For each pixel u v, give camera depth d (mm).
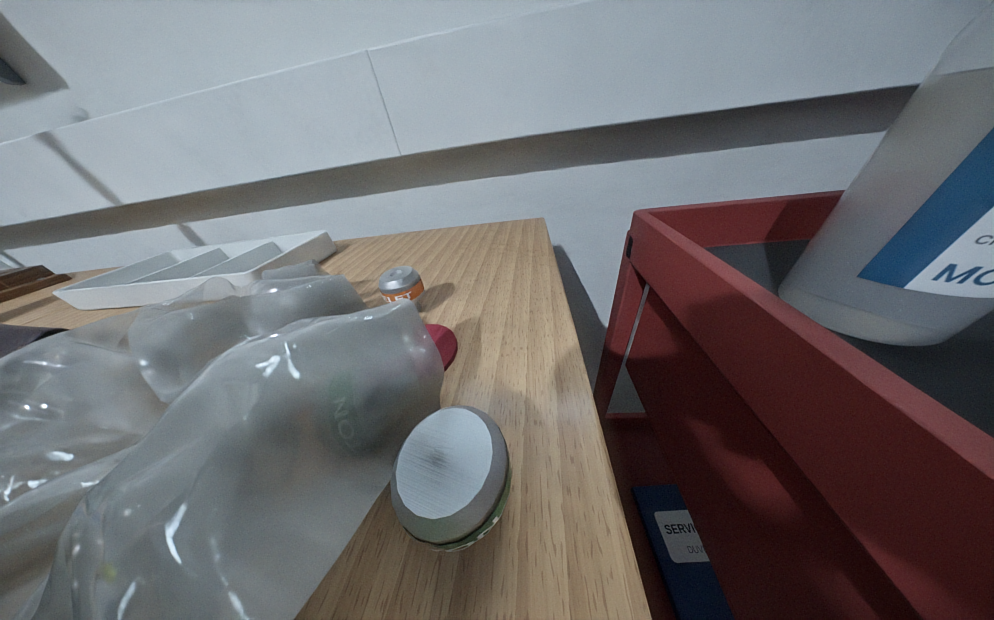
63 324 225
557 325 134
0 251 485
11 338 146
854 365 72
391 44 226
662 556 309
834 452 76
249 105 263
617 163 317
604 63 225
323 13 246
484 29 216
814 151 292
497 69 233
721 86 229
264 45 264
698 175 319
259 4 244
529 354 119
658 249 179
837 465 76
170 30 260
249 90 255
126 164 311
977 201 82
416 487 54
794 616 113
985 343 111
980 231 84
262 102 261
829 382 77
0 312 281
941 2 186
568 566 59
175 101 264
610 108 246
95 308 240
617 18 206
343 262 261
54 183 334
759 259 198
